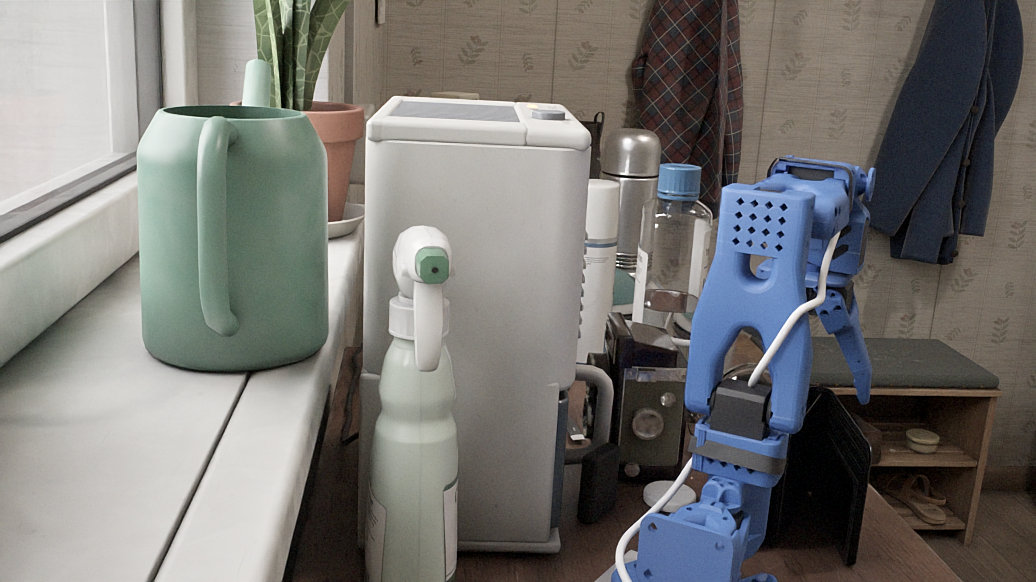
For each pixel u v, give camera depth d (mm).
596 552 690
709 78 2339
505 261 622
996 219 2625
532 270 624
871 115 2521
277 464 435
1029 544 2526
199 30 944
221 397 505
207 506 395
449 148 602
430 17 2357
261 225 521
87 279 645
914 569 690
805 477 761
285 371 546
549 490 663
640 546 541
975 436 2462
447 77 2396
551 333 635
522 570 663
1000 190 2605
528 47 2397
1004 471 2808
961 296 2672
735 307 582
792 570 681
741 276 579
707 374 599
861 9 2450
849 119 2518
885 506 781
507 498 663
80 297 632
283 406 498
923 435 2504
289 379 535
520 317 631
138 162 531
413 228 522
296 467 439
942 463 2443
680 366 779
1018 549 2498
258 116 590
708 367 598
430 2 2349
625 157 1346
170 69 901
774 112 2495
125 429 462
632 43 2418
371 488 572
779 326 573
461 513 664
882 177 2467
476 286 625
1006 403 2768
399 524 549
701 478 812
